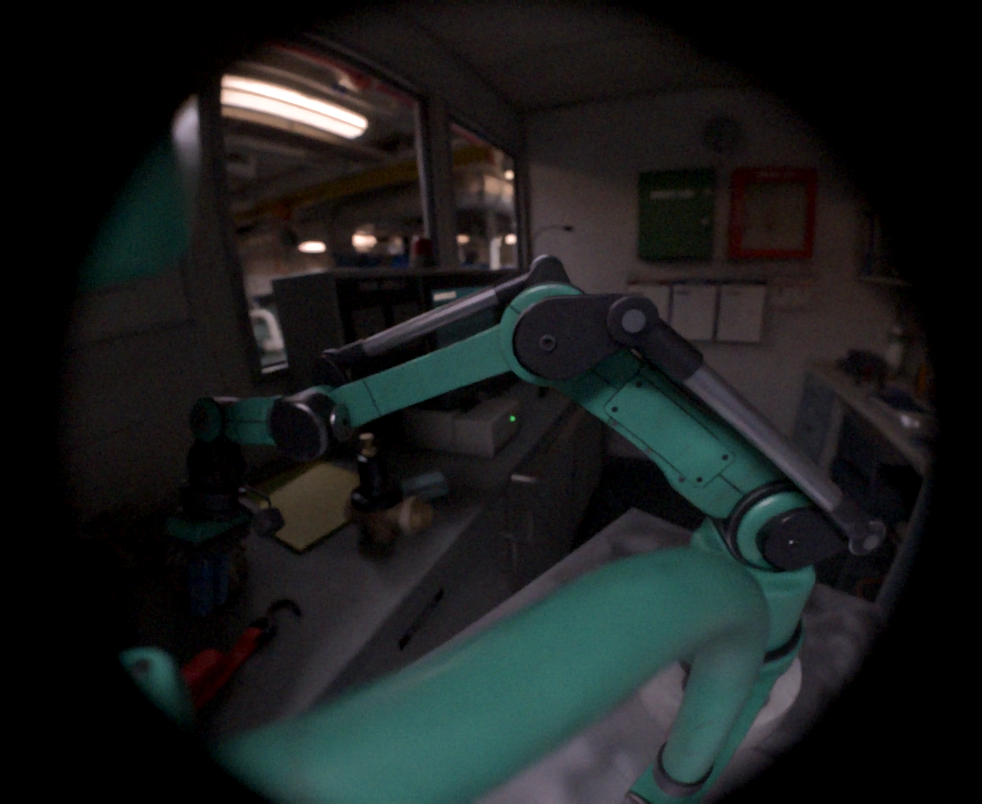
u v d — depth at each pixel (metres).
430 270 1.069
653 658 0.070
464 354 0.273
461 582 0.686
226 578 0.352
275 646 0.402
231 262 0.745
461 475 0.772
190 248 0.669
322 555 0.556
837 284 1.678
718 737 0.148
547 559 1.246
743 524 0.239
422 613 0.572
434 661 0.065
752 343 1.939
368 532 0.589
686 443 0.240
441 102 1.334
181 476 0.703
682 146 1.759
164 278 0.625
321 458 0.888
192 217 0.066
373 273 0.868
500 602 0.881
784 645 0.261
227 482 0.321
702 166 1.756
